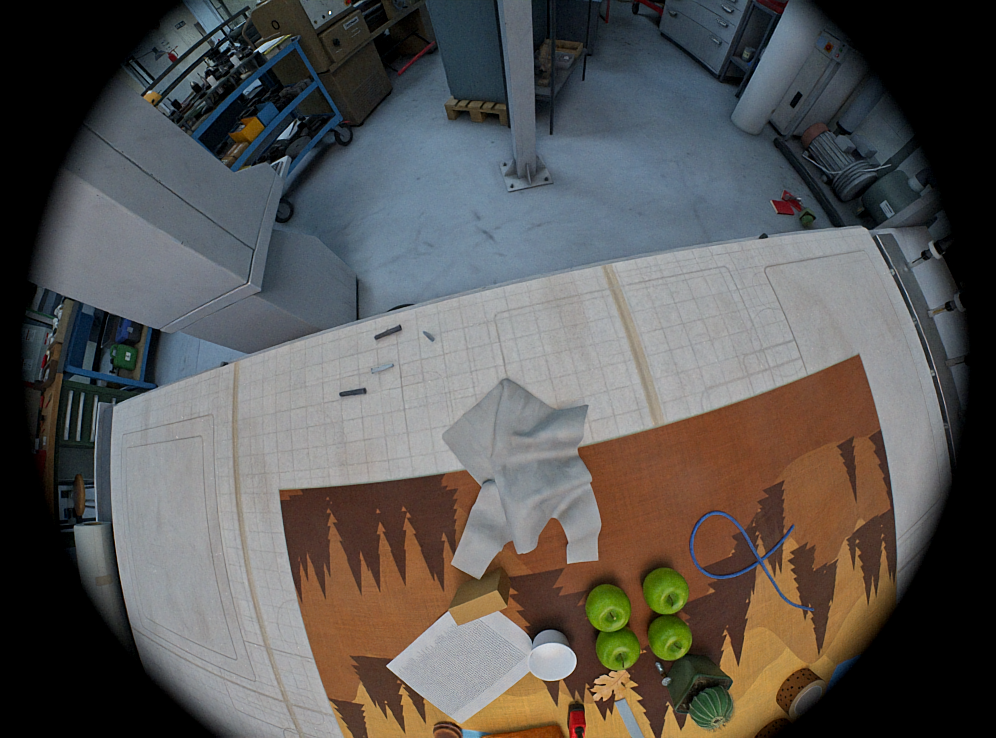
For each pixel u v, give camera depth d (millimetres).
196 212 553
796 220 1373
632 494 457
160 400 666
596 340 541
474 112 1824
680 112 1737
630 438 483
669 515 436
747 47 1428
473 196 1684
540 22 1530
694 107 1746
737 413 464
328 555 487
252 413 598
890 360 417
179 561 511
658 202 1516
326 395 583
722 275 541
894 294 452
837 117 1237
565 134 1760
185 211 517
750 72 1491
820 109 1229
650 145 1655
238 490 549
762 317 504
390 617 441
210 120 1024
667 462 462
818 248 523
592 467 479
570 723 311
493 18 1155
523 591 433
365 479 524
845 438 403
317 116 1867
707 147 1607
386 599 452
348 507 511
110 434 725
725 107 1726
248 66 1092
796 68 990
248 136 1290
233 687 392
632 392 506
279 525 516
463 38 1328
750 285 526
